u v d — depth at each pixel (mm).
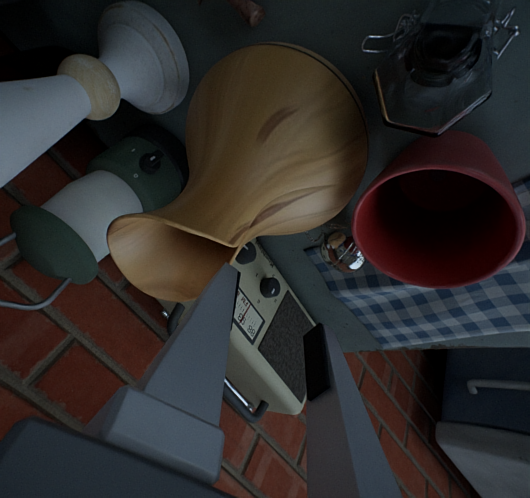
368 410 791
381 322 482
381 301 462
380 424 815
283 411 483
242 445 548
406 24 244
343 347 566
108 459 57
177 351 96
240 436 549
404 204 342
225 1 314
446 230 320
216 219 223
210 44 344
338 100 261
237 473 535
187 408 86
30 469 51
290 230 310
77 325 431
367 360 836
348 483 106
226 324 117
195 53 357
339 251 372
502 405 793
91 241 347
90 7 377
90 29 394
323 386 134
